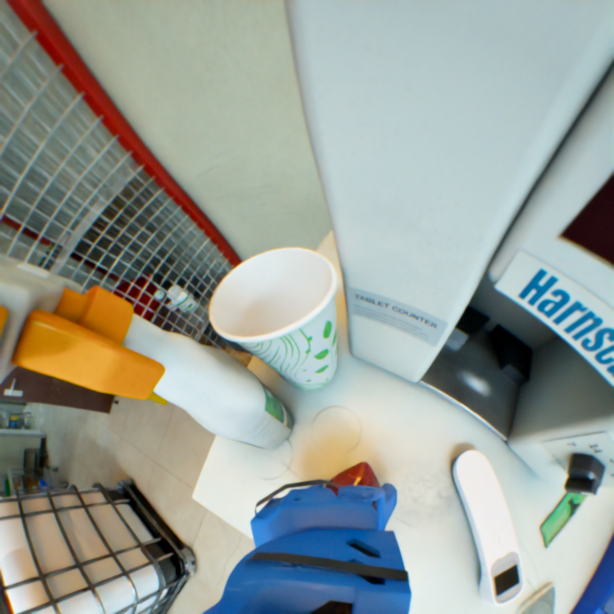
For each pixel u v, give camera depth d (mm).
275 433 171
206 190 145
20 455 2476
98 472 1900
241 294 110
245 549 1280
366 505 87
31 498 834
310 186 115
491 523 112
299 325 83
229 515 238
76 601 696
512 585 95
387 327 97
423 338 86
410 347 103
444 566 156
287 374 149
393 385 159
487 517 115
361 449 178
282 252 79
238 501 231
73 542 899
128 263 466
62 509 966
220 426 125
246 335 134
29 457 2682
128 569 1032
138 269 522
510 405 103
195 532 1419
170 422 1413
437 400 144
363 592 54
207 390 102
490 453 129
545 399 60
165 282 591
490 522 113
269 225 256
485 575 115
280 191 141
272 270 96
